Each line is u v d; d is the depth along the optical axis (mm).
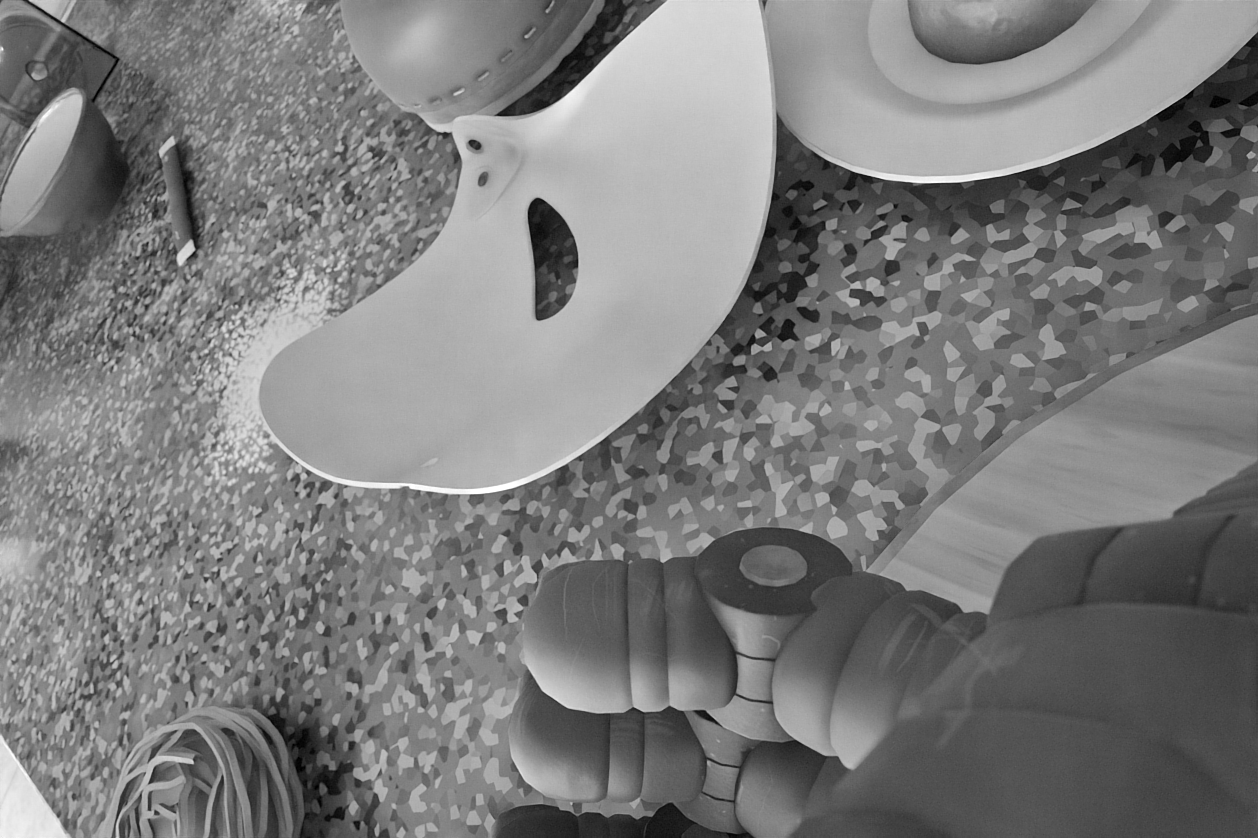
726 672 73
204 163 454
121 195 508
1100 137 170
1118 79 175
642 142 246
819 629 69
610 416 199
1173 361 132
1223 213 167
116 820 260
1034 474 139
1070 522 133
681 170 238
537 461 201
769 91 206
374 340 289
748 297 225
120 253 478
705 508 211
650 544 216
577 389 221
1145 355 137
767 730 76
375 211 341
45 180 532
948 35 201
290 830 237
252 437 336
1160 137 178
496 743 222
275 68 444
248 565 309
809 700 69
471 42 269
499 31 270
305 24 441
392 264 322
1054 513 135
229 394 357
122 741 317
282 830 237
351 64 396
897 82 215
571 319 253
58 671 361
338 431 259
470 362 272
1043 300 181
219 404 359
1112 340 171
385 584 265
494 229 281
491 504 251
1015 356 180
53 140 529
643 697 75
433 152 332
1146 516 128
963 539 141
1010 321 184
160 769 259
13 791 1930
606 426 196
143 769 260
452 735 231
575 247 268
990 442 178
